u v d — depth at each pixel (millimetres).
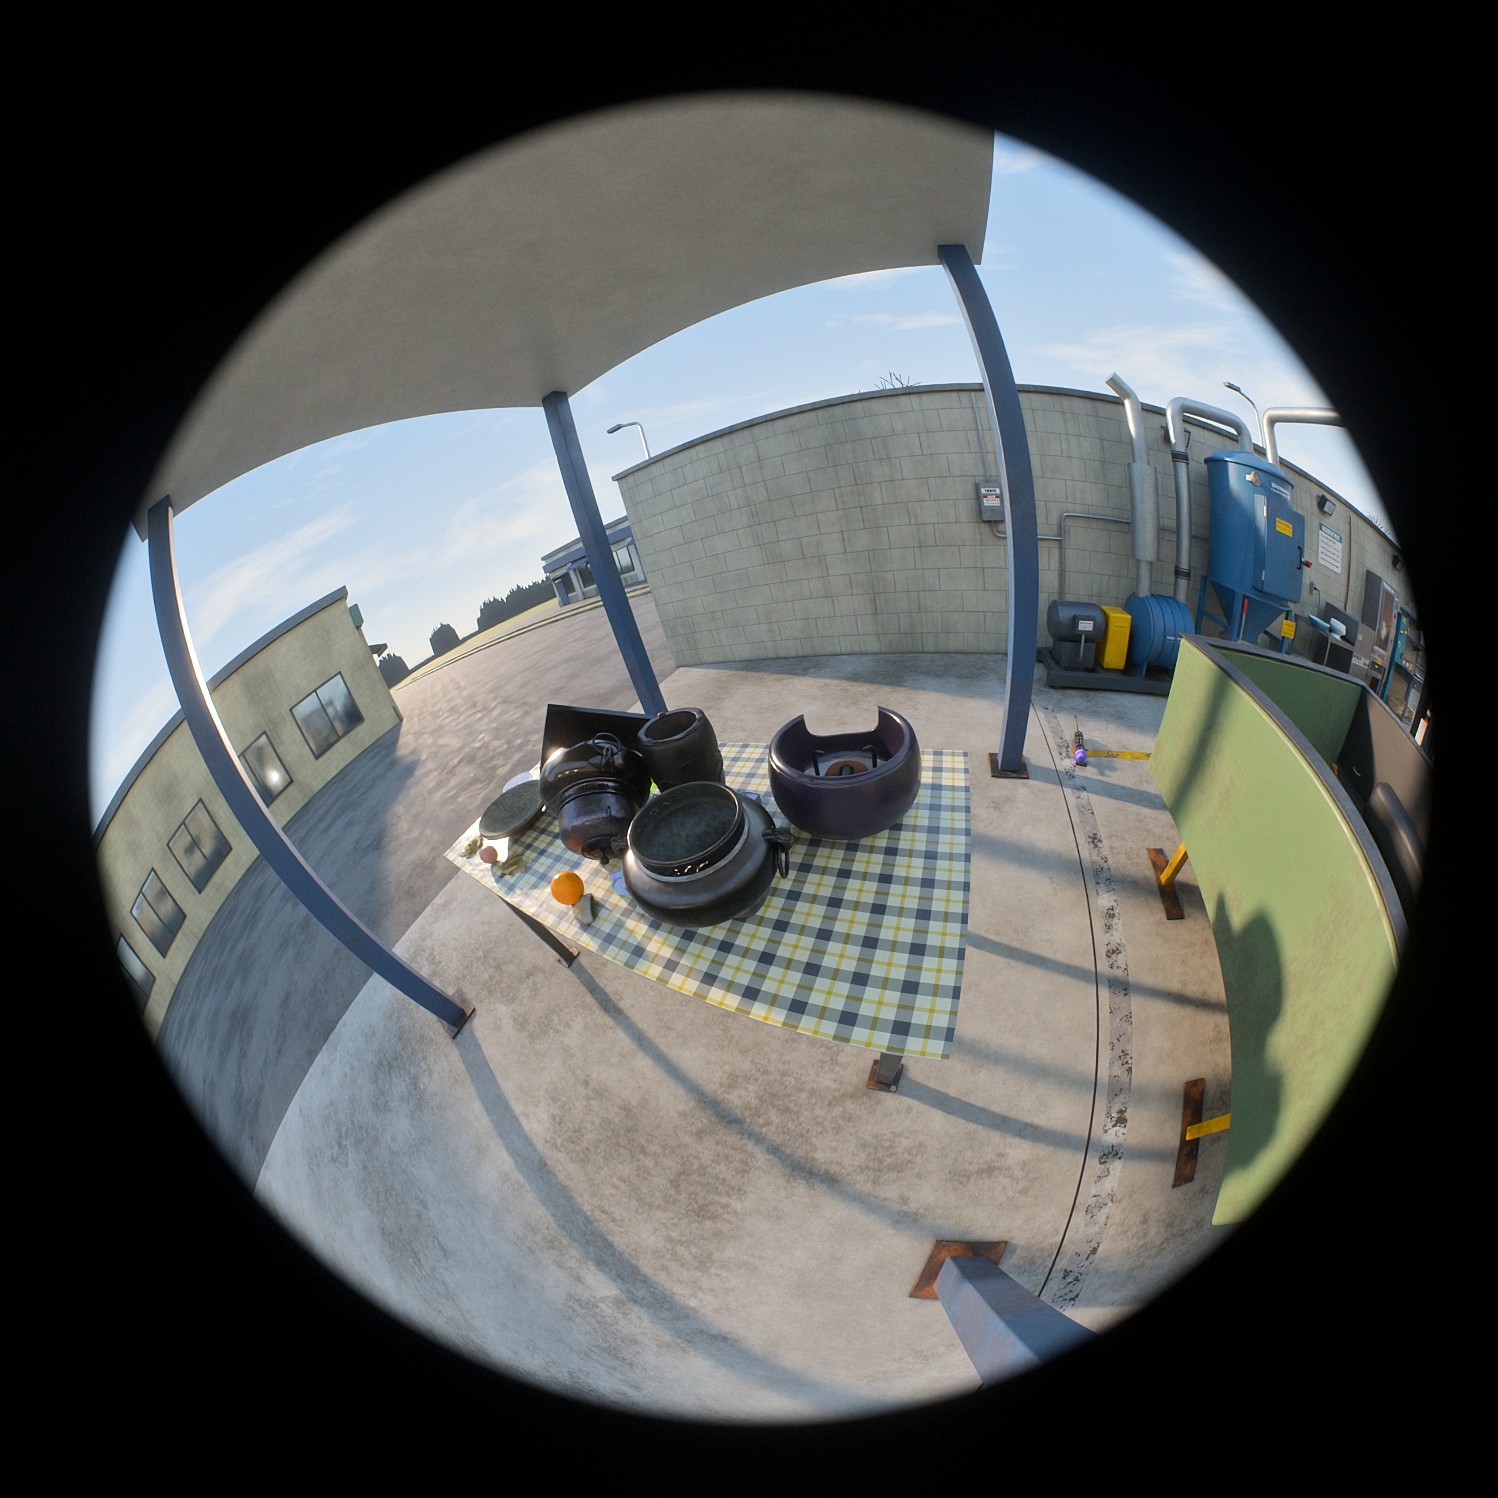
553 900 829
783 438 2633
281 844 610
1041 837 1462
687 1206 602
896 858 732
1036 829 1507
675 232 399
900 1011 482
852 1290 283
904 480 2526
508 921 1749
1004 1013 934
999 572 2662
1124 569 2064
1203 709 673
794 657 3972
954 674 2921
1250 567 899
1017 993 972
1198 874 638
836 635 3655
